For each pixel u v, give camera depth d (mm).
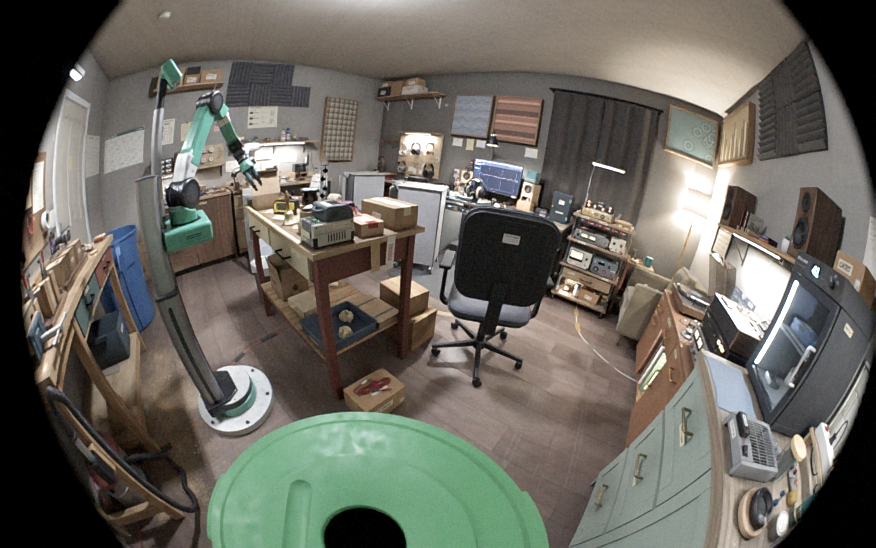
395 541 616
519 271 1180
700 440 350
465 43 1987
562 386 1545
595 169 2438
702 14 412
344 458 368
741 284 991
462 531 275
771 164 662
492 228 1095
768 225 738
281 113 2639
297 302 1390
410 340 1675
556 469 999
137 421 455
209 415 833
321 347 1174
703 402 430
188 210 619
